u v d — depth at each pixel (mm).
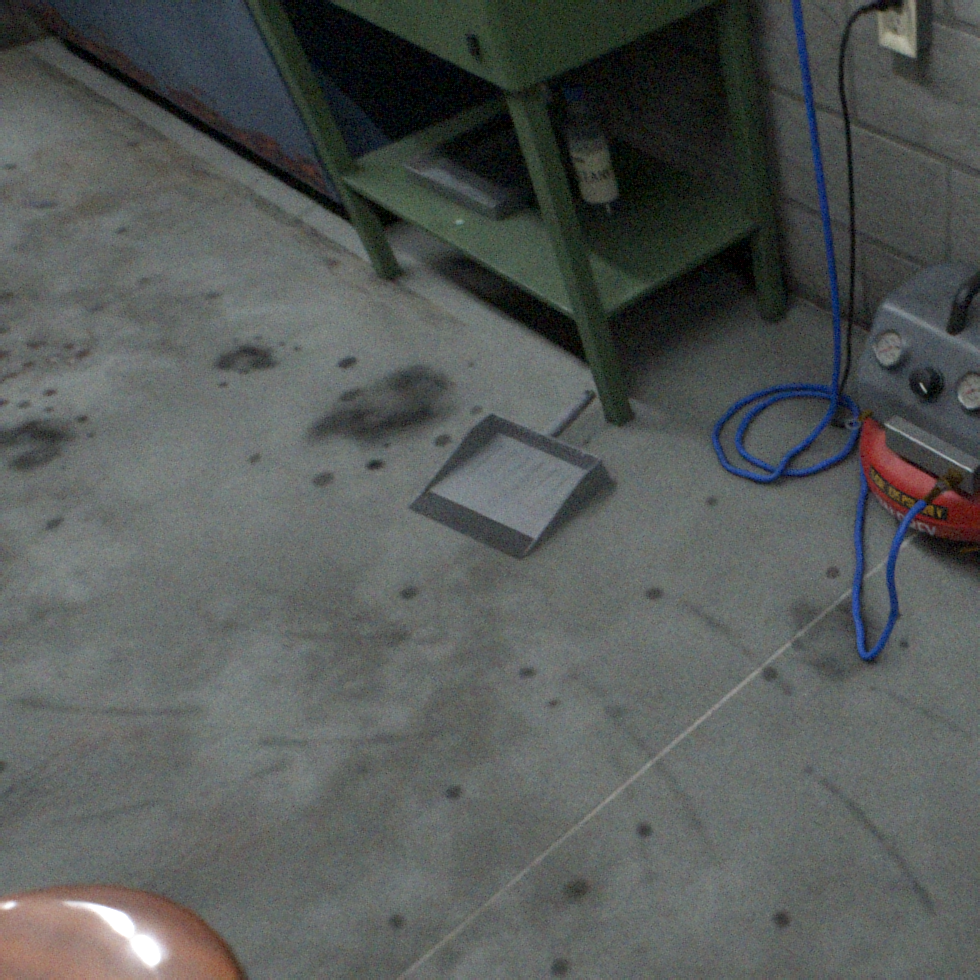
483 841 1498
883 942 1399
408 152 2187
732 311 2228
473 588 1779
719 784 1545
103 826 1526
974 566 1791
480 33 1514
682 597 1760
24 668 1694
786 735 1594
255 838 1509
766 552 1818
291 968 1396
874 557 1807
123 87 2793
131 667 1692
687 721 1612
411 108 2337
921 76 1718
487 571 1801
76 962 746
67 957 749
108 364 2137
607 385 1944
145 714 1638
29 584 1797
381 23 1665
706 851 1482
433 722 1619
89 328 2205
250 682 1670
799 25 1459
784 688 1646
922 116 1764
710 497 1900
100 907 769
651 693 1644
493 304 2250
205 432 2017
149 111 2723
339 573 1803
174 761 1587
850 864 1466
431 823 1516
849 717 1612
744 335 2179
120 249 2371
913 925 1412
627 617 1736
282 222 2432
